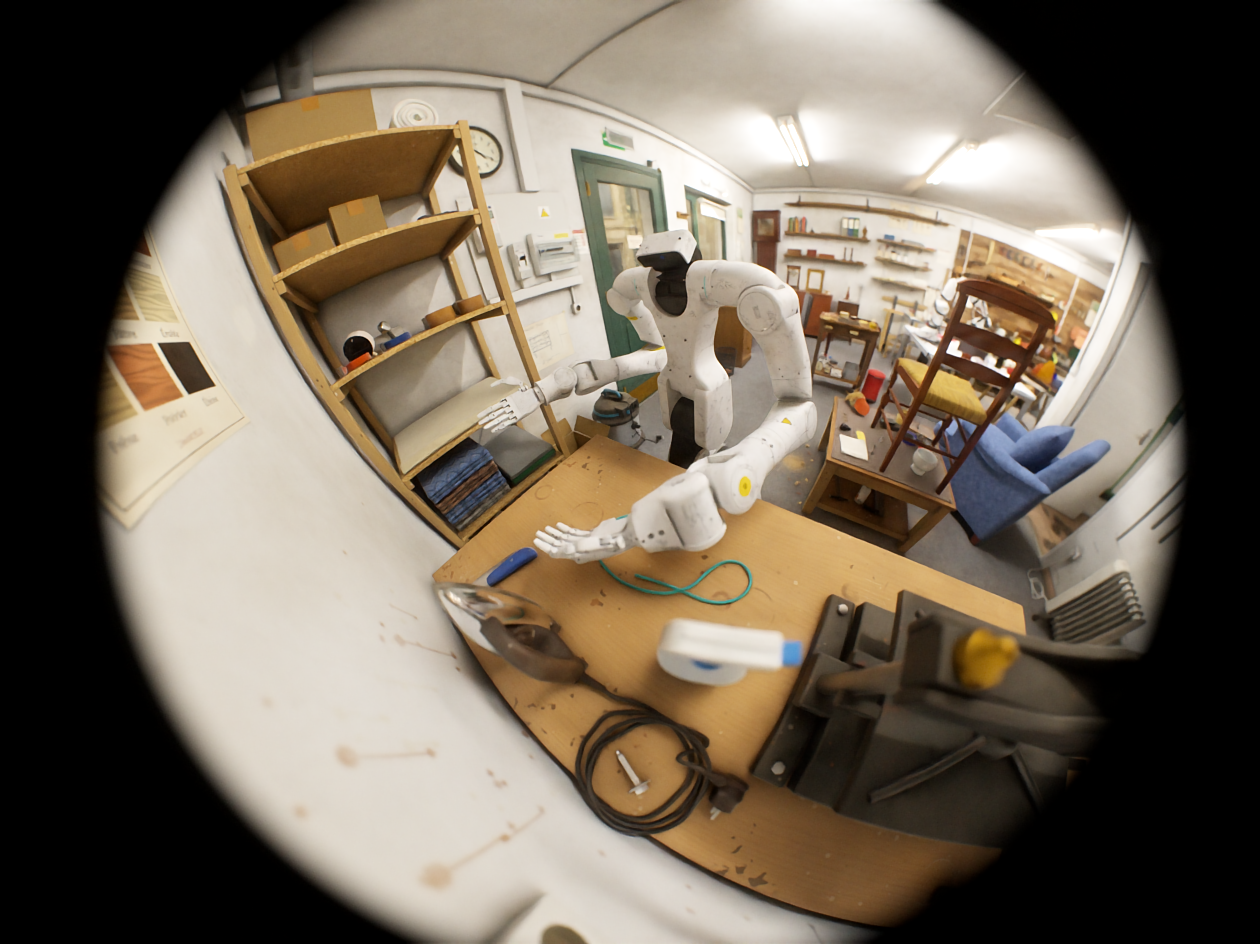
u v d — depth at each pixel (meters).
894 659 0.158
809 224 2.780
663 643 0.157
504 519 0.563
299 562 0.138
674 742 0.223
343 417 0.464
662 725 0.243
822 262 3.064
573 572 0.448
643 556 0.459
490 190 0.804
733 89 0.669
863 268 2.699
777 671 0.273
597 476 0.637
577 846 0.086
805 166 1.663
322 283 0.378
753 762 0.183
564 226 1.197
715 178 2.085
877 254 2.368
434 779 0.084
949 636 0.077
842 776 0.117
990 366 1.066
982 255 1.279
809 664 0.251
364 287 0.612
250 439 0.126
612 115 0.924
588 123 0.897
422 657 0.230
